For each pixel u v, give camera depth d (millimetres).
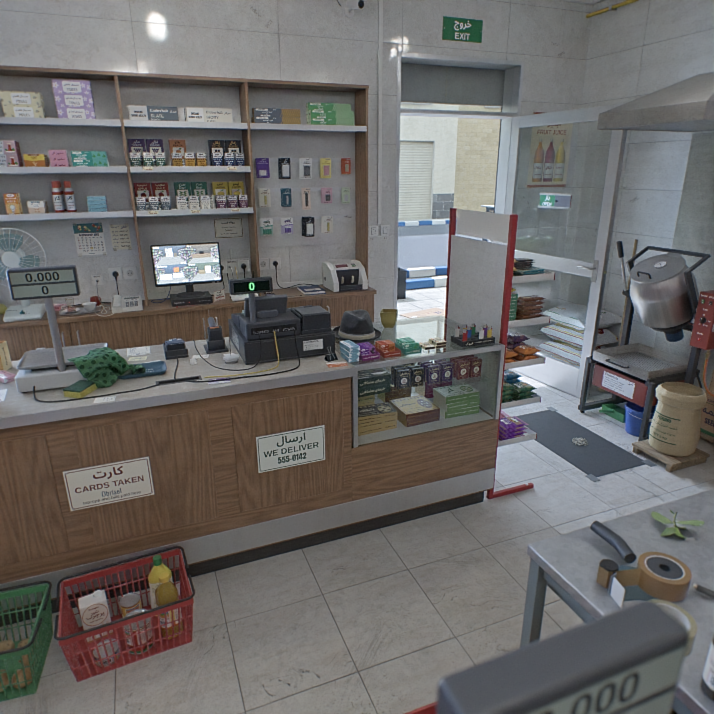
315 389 2297
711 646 968
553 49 4326
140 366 2206
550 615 2169
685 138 3764
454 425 2670
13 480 1946
